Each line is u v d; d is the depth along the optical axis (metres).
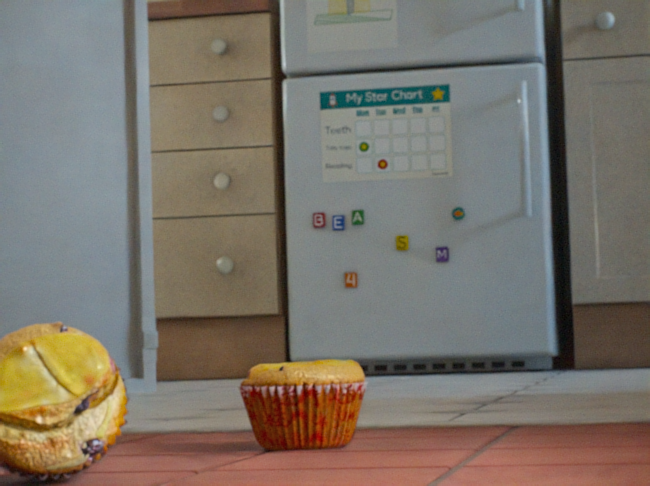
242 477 0.945
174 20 3.957
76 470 0.950
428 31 3.750
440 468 0.966
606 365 3.767
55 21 2.934
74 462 0.933
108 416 0.948
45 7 2.924
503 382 2.893
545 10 3.915
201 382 3.720
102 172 2.974
